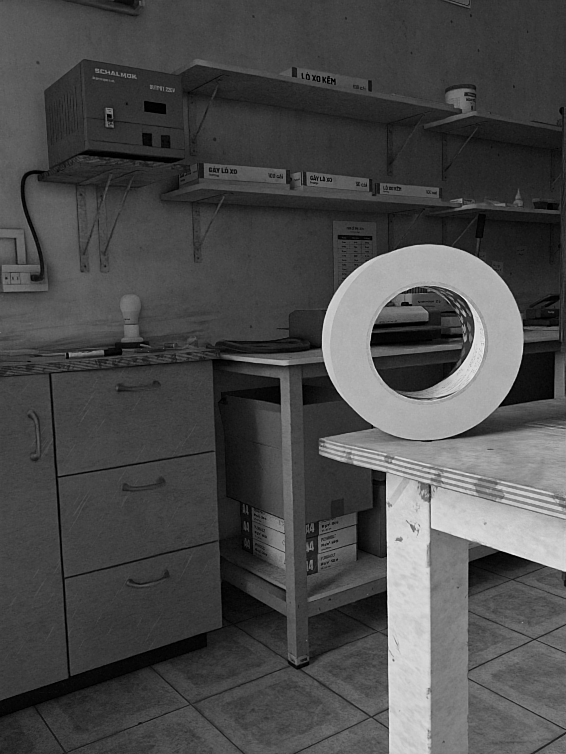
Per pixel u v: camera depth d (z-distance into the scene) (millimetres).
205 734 1590
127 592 1777
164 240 2223
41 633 1658
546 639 1979
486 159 3046
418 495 471
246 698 1729
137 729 1616
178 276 2260
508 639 1985
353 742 1547
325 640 2009
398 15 2704
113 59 2089
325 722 1622
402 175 2776
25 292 1995
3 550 1594
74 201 2054
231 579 2092
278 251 2471
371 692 1740
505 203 2890
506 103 3093
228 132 2324
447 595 482
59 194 2028
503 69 3066
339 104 2420
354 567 2058
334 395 2186
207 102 2273
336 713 1656
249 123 2367
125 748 1548
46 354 1780
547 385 3411
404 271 475
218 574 1926
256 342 2179
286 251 2490
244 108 2352
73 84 1764
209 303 2331
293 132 2470
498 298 480
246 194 2144
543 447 458
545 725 1588
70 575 1689
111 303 2140
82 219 2067
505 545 418
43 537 1644
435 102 2530
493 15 3005
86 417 1683
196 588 1890
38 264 2009
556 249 3373
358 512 2190
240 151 2355
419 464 427
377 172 2702
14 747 1562
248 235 2397
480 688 1744
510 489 375
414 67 2770
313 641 2005
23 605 1629
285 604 1871
